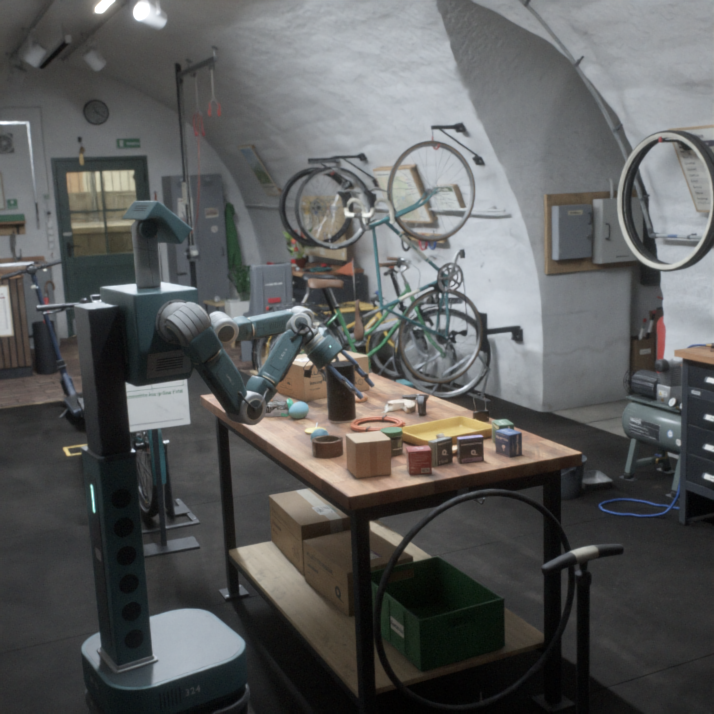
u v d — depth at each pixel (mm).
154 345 2680
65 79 10636
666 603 3699
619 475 5270
